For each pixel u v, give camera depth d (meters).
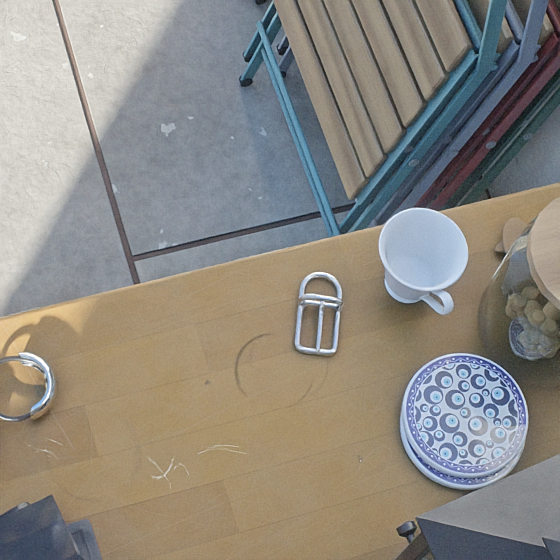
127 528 0.933
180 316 1.008
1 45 2.124
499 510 0.746
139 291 1.012
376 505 0.962
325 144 2.113
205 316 1.010
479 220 1.074
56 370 0.978
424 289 0.969
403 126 1.657
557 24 1.553
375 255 1.049
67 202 2.017
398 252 1.031
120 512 0.938
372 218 1.833
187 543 0.934
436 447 0.968
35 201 2.011
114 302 1.006
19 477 0.940
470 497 0.759
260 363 0.999
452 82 1.553
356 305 1.029
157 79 2.129
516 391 0.995
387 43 1.653
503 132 1.706
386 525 0.956
